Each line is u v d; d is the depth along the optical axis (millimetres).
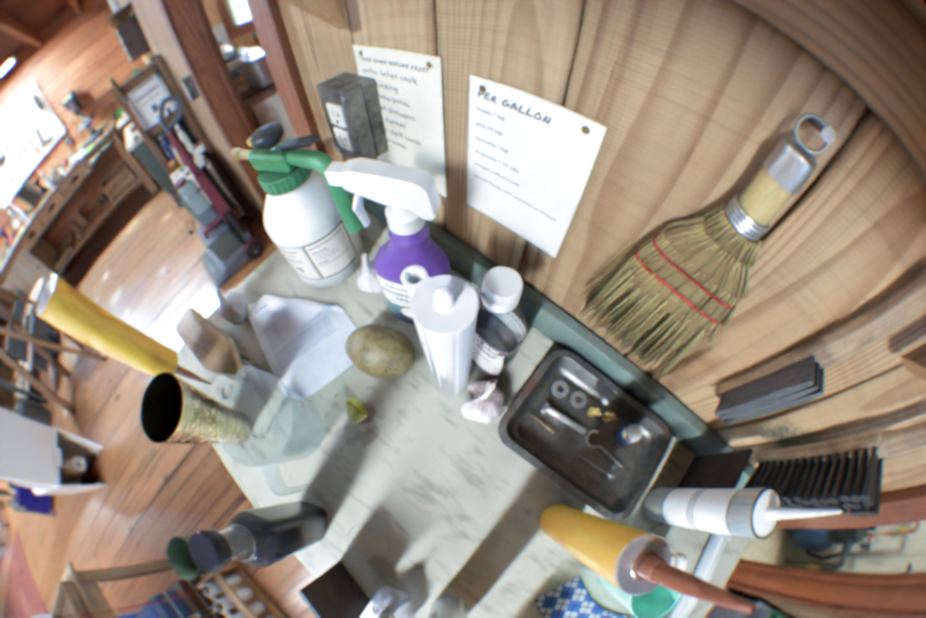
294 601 912
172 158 1401
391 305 423
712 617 735
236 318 439
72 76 756
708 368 277
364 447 389
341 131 344
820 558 546
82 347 1384
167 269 1660
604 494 353
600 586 299
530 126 231
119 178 1695
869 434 102
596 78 162
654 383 357
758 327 196
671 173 178
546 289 404
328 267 445
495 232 389
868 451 99
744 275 157
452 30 194
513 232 365
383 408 412
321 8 185
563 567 316
